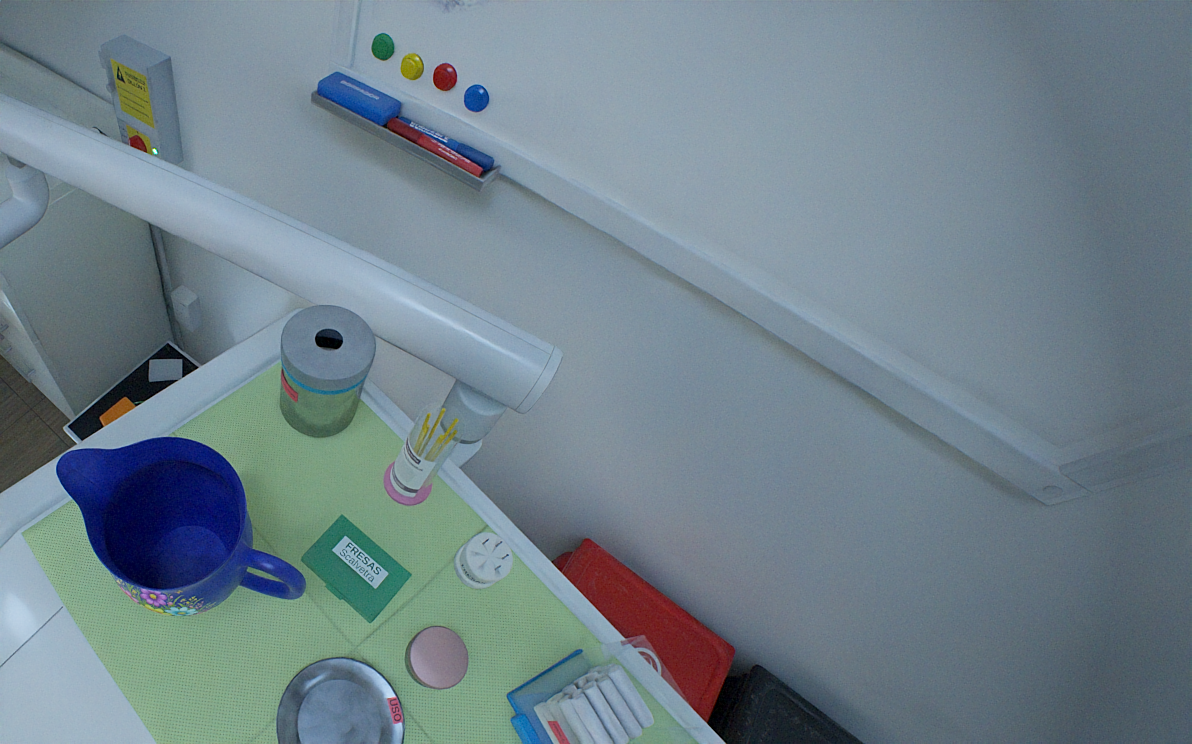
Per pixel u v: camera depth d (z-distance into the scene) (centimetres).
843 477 57.8
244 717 36.8
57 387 144.4
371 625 40.2
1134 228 31.0
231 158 96.3
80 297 129.1
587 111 51.3
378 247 87.2
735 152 44.9
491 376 48.4
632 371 69.5
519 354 46.4
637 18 43.3
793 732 75.7
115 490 34.8
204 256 127.4
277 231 52.2
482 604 41.2
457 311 48.0
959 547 53.1
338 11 60.9
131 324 151.4
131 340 156.0
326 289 52.3
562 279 67.9
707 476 71.6
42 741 38.0
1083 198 31.9
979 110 32.9
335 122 75.4
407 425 48.0
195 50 83.2
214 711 37.0
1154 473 37.0
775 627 80.1
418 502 44.5
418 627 40.2
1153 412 35.5
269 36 72.2
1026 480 43.6
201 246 58.5
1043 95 30.4
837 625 71.3
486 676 38.6
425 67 59.6
